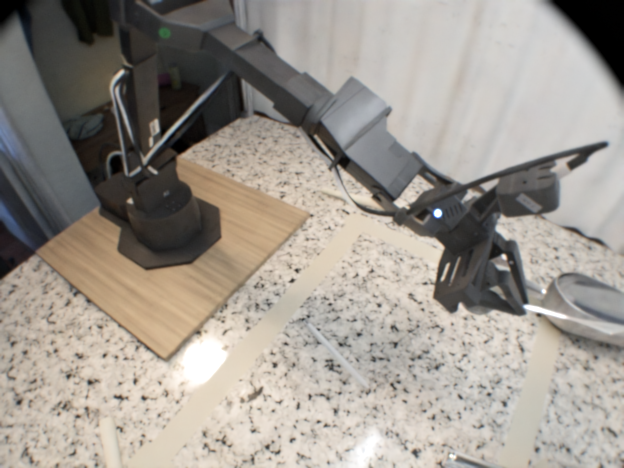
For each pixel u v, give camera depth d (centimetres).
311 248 67.1
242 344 54.4
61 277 63.7
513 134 66.2
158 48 199.2
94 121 160.7
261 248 65.4
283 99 31.9
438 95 70.6
